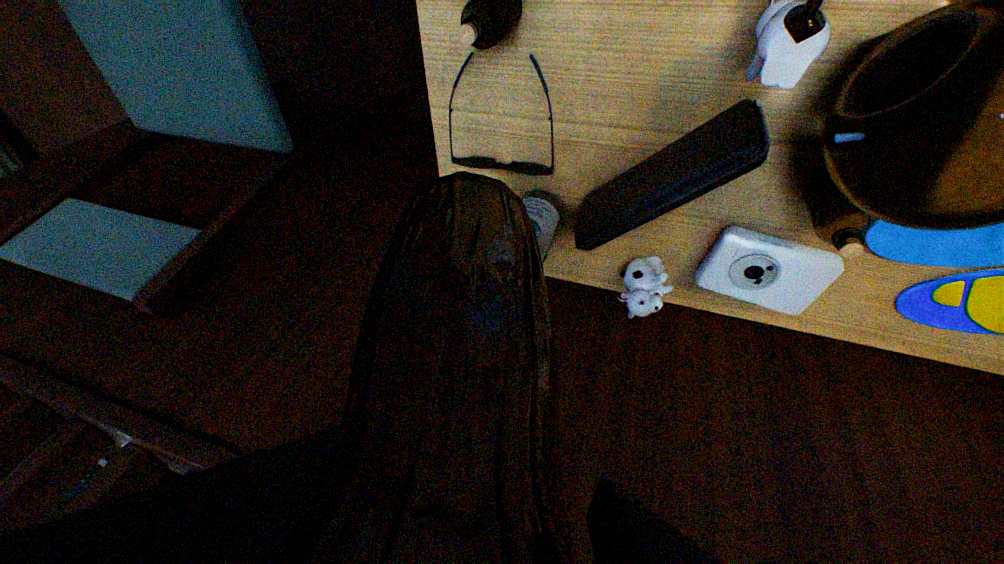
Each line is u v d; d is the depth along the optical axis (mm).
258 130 788
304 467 60
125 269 667
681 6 362
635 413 517
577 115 453
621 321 623
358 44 1085
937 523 422
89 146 1113
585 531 428
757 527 426
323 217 843
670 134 433
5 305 694
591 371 562
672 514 436
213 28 672
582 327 617
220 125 814
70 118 1745
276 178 794
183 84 776
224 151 1066
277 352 604
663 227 506
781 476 460
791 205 439
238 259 758
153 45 739
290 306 669
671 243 517
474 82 468
